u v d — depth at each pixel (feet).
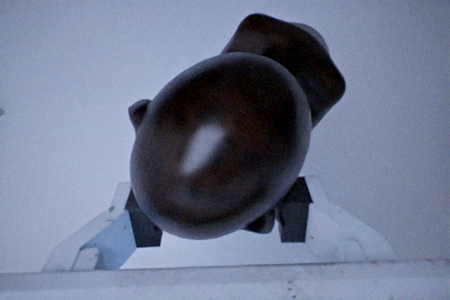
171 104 0.283
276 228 1.921
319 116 0.508
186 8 2.063
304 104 0.322
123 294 0.258
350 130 1.958
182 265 1.919
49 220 1.969
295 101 0.302
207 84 0.279
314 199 0.385
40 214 1.975
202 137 0.258
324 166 1.944
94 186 1.979
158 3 2.072
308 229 0.395
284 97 0.290
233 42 0.500
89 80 2.041
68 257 0.322
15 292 0.262
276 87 0.290
